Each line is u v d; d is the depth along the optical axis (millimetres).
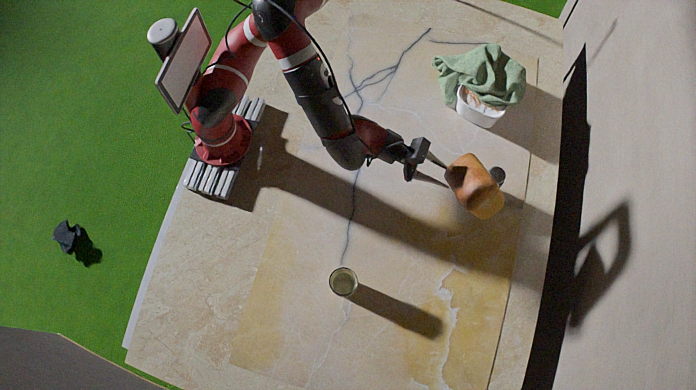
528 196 1500
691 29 914
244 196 1524
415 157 1143
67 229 2367
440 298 1389
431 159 1252
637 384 841
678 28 978
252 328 1369
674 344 755
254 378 1317
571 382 1198
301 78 949
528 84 1656
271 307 1392
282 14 874
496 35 1745
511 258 1426
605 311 1138
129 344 1354
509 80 1518
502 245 1442
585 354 1175
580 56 1865
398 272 1422
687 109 900
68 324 2232
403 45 1724
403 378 1307
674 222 884
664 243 911
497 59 1542
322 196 1515
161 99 2726
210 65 1185
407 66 1688
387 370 1317
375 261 1436
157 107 2706
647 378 810
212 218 1499
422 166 1544
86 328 2227
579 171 1652
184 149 2594
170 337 1362
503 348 1328
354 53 1714
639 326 923
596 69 1631
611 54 1477
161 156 2583
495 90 1486
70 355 1880
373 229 1472
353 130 1042
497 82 1535
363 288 1407
